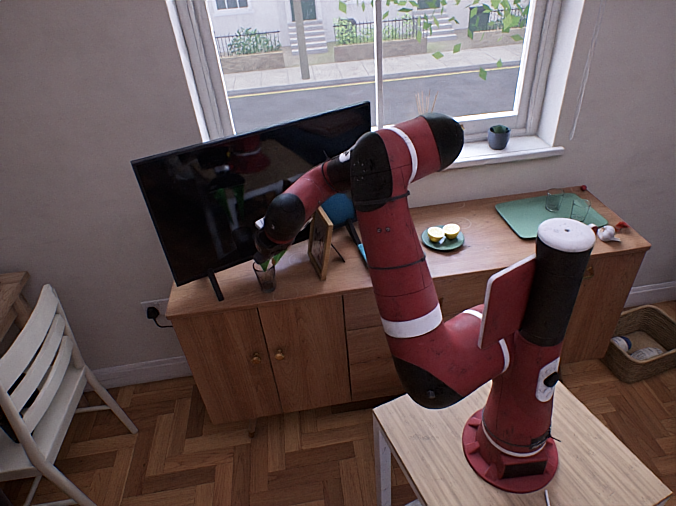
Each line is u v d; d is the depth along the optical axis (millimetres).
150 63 1410
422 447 1075
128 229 1730
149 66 1415
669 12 1556
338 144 1478
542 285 733
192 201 1327
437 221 1746
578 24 1536
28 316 1760
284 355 1568
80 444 1967
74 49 1358
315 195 1110
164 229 1328
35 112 1443
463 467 1032
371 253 765
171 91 1467
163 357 2146
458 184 1832
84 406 2092
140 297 1924
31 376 1350
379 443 1204
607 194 1974
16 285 1664
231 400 1706
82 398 2079
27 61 1358
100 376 2139
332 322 1547
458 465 1036
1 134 1466
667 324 2142
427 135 766
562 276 706
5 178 1550
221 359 1572
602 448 1048
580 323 1747
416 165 749
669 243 2204
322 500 1723
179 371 2198
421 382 803
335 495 1734
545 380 847
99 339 2024
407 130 753
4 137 1473
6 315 1660
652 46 1617
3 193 1579
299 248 1659
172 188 1279
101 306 1921
